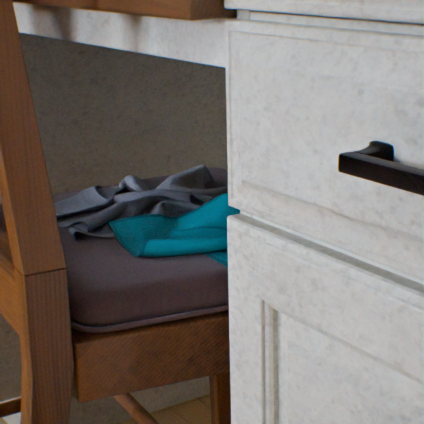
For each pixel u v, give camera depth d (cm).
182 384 166.8
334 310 65.4
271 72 66.8
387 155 57.6
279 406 75.5
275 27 66.5
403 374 61.3
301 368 70.3
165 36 82.3
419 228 56.9
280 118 66.9
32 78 139.1
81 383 91.0
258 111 69.0
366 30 60.5
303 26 64.4
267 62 67.4
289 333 72.2
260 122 69.0
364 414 64.8
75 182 146.7
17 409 131.1
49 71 140.3
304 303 68.3
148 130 151.5
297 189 66.6
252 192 72.5
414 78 55.7
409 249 58.7
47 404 89.9
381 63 58.0
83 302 91.3
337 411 67.4
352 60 60.2
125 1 79.0
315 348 69.6
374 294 61.5
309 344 70.2
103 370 91.6
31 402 89.1
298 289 68.6
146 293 92.6
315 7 62.4
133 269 96.6
